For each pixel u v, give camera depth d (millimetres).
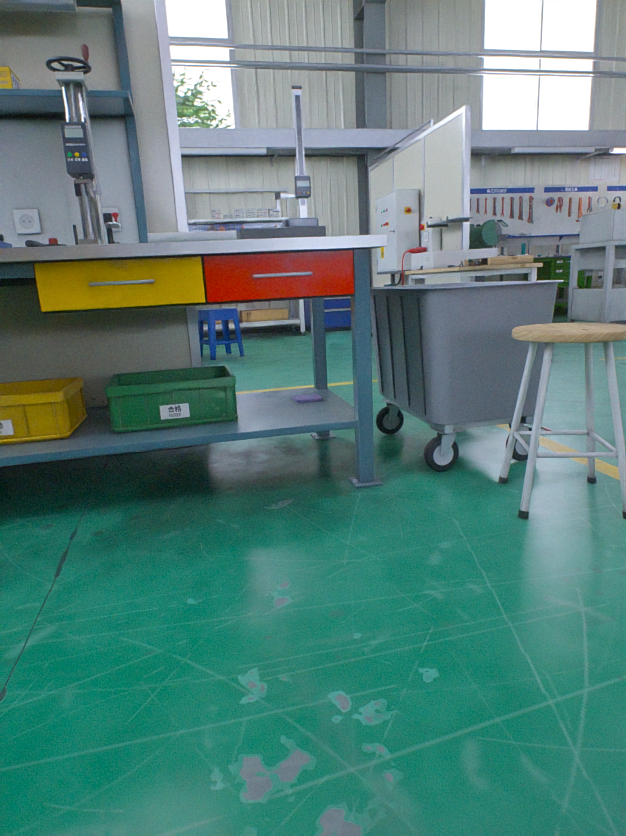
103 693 932
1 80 1755
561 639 1008
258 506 1682
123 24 1916
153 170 2089
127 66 1946
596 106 7921
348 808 707
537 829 668
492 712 849
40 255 1413
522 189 7906
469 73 6899
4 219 1985
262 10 6728
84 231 1767
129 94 1813
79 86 1675
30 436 1696
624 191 8260
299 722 849
